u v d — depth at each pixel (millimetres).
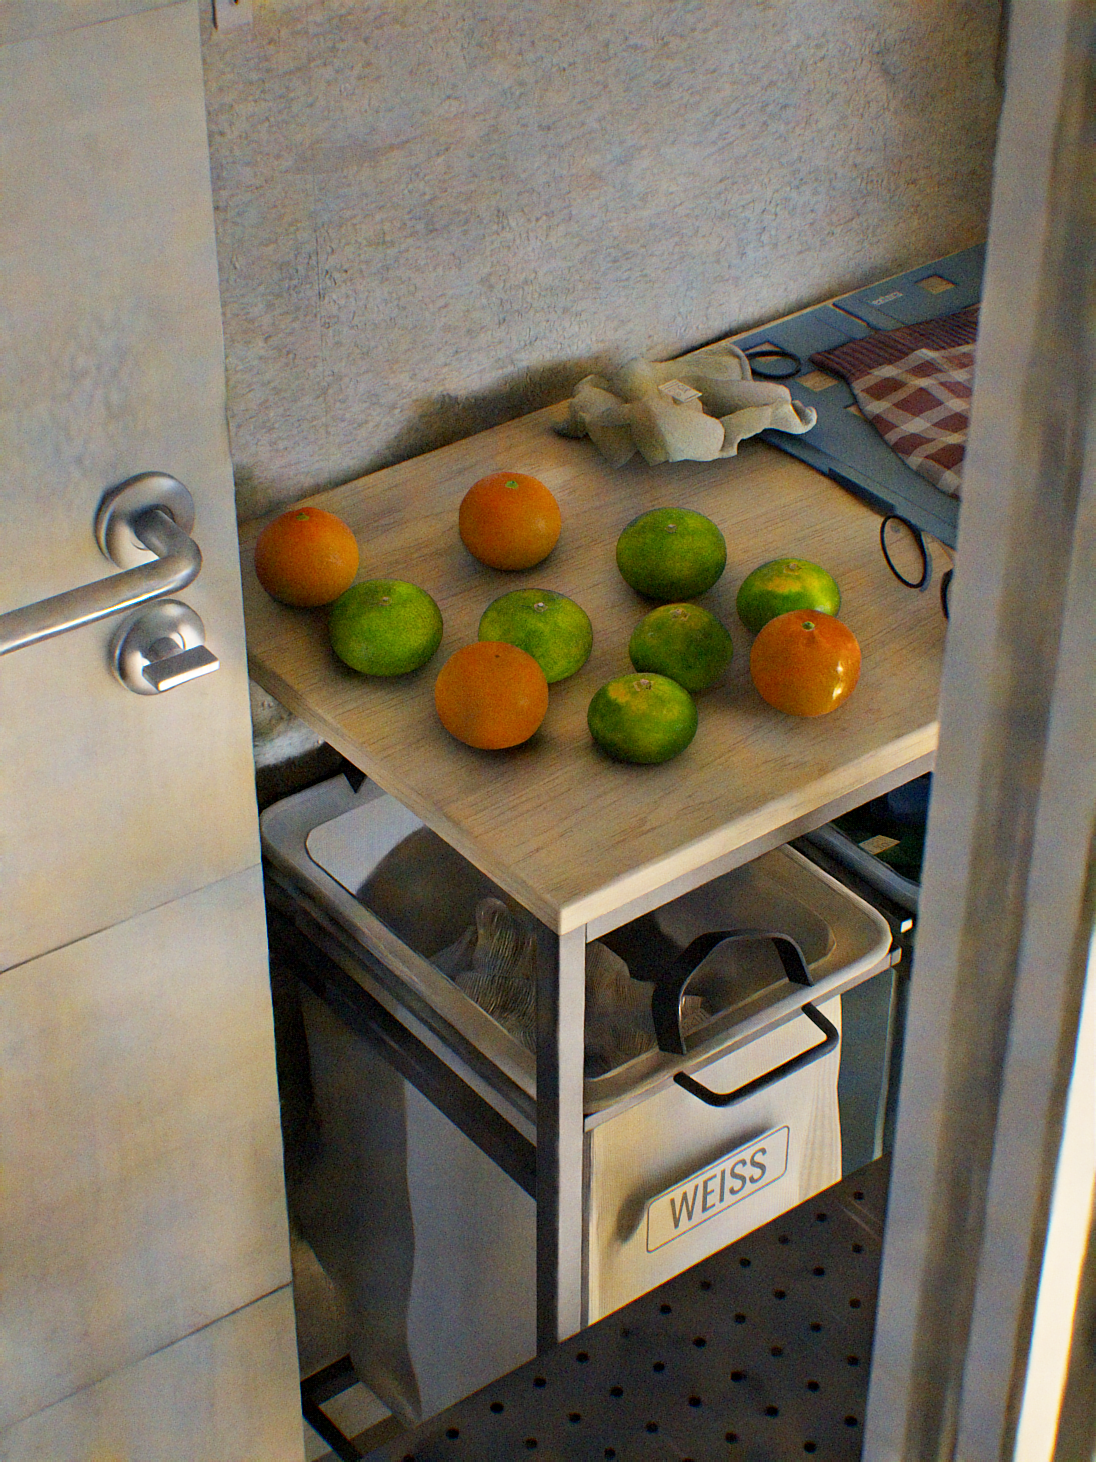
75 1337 1732
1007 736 236
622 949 1958
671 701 1511
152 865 1576
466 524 1669
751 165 1887
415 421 1807
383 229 1715
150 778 1543
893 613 1654
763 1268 1367
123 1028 1626
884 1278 280
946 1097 260
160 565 1401
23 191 1316
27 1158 1631
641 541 1645
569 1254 1596
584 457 1800
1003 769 238
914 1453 289
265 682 1617
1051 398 217
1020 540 224
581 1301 1732
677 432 1736
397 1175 1875
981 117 2010
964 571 230
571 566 1695
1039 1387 270
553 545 1678
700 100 1829
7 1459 1750
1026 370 215
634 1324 1338
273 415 1731
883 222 1998
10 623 1360
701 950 1634
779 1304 1349
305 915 1757
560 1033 1492
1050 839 233
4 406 1368
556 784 1519
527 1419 1292
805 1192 1839
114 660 1480
